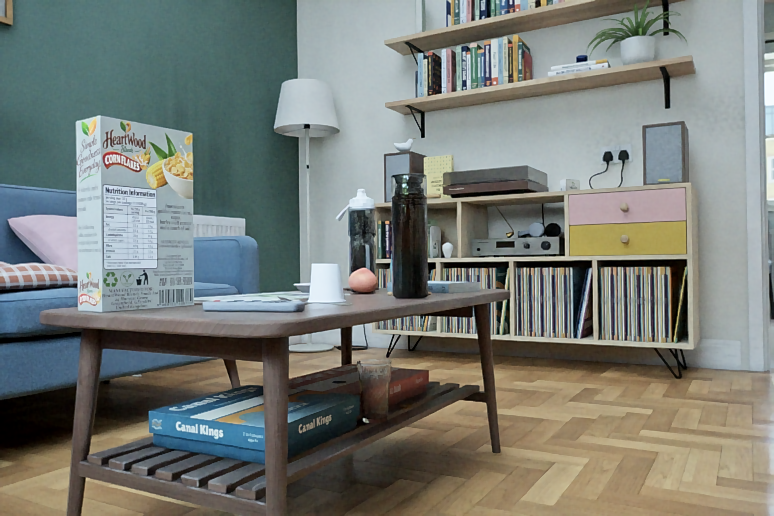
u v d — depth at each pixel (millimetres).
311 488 1412
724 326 2861
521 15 3099
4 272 1612
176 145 1155
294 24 4021
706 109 2896
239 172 3567
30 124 2532
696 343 2705
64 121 2658
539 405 2190
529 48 3228
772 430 1835
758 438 1755
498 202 3156
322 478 1476
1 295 1593
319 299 1212
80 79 2725
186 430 1111
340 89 3883
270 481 900
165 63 3124
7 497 1381
